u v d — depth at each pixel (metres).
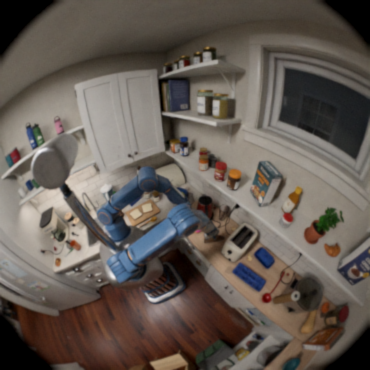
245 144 0.764
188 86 0.910
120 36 0.374
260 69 0.427
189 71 0.599
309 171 0.469
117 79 0.611
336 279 0.227
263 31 0.260
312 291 0.377
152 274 0.609
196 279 1.463
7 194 0.324
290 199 0.546
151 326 0.915
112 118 0.760
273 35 0.238
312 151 0.446
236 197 0.718
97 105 0.638
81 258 0.802
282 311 0.462
